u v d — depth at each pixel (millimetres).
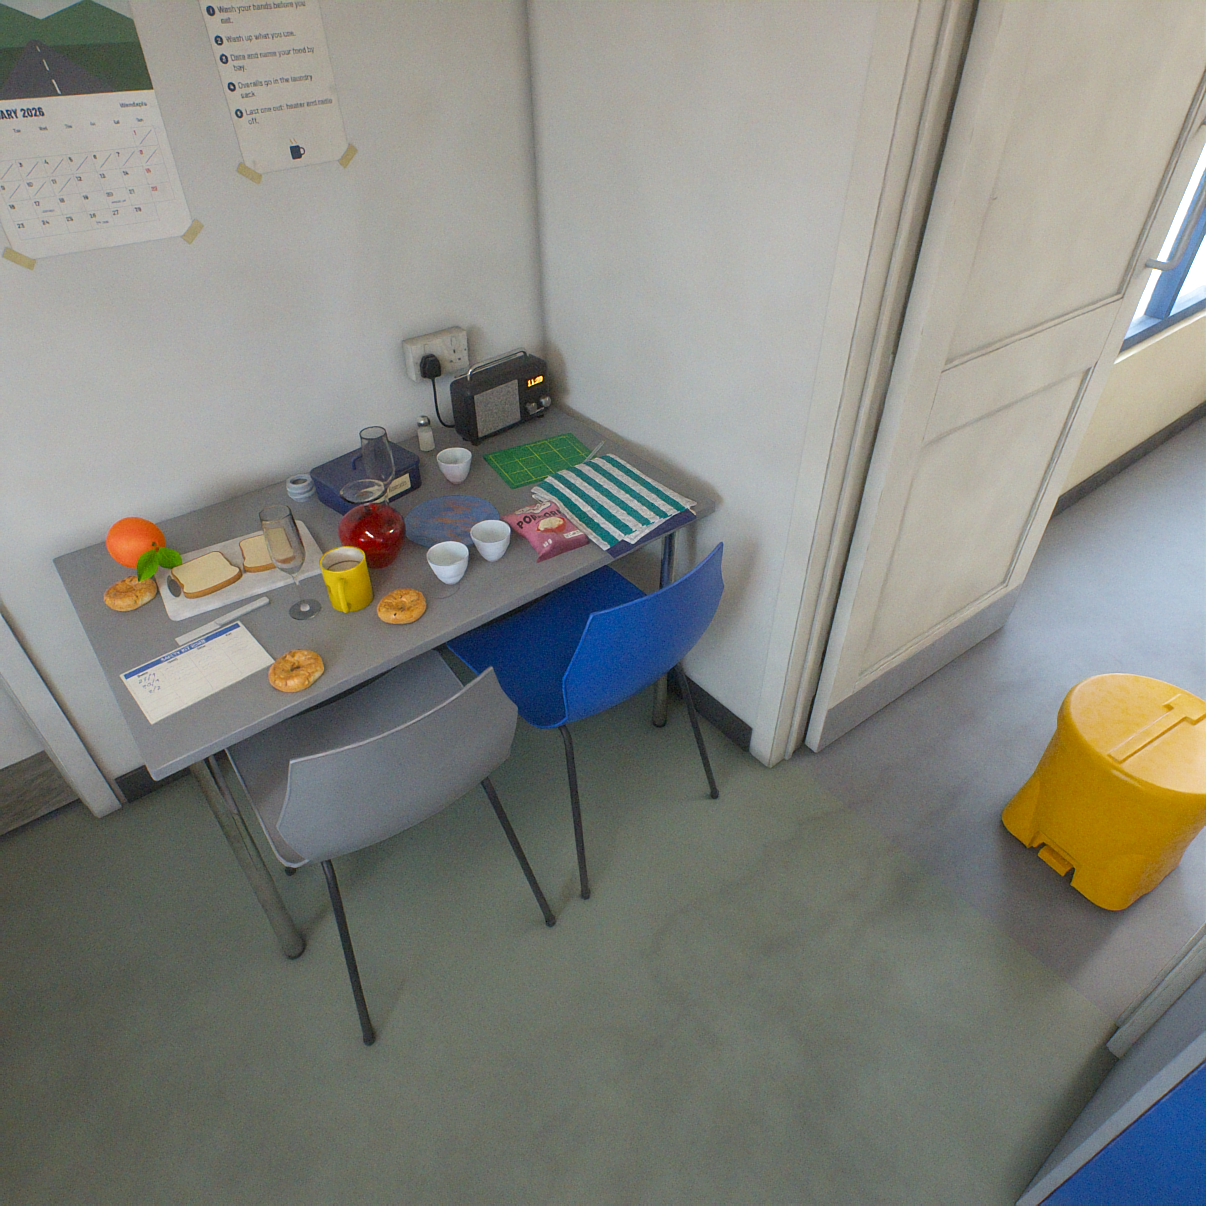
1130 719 1732
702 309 1656
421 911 1828
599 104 1651
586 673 1478
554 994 1683
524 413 2037
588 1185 1426
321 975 1717
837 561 1777
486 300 1992
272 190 1576
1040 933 1780
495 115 1776
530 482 1854
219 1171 1445
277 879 1892
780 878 1887
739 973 1715
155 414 1647
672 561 1884
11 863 1929
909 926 1794
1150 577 2758
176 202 1486
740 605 1955
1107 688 1803
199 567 1575
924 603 2113
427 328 1930
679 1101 1528
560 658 1815
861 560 1761
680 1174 1438
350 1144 1476
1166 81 1512
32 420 1517
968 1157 1455
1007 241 1469
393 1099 1533
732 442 1746
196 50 1395
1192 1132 1017
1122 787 1631
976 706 2303
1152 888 1833
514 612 2613
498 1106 1523
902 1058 1584
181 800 2067
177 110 1420
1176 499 3135
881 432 1587
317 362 1804
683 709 2300
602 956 1745
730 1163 1450
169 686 1353
